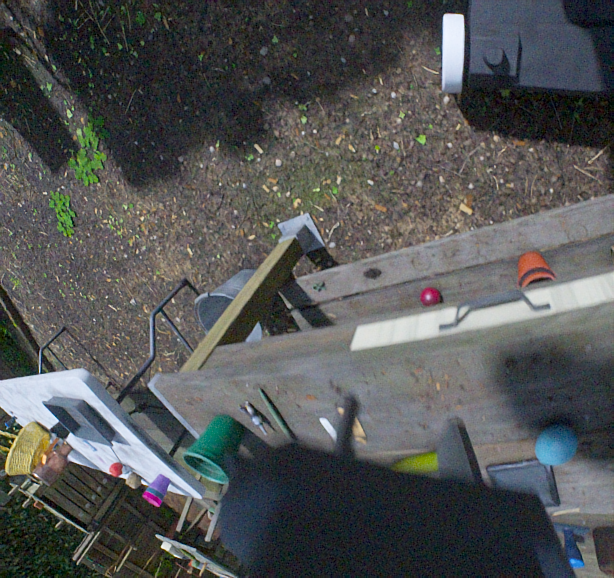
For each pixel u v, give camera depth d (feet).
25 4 3.643
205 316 4.855
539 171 3.197
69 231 5.871
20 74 4.253
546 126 2.945
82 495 13.908
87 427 4.558
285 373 1.900
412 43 2.899
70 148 4.793
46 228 6.115
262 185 4.266
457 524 0.295
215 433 2.220
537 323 1.351
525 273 2.651
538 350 1.342
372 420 1.913
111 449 4.662
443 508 0.314
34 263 7.013
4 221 6.520
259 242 4.763
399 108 3.316
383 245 4.259
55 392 4.216
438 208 3.793
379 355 1.675
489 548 0.278
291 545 0.263
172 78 3.742
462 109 3.130
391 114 3.375
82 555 12.621
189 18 3.276
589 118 2.750
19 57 4.097
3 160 5.419
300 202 4.253
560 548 0.282
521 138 3.092
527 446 1.695
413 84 3.136
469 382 1.551
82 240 5.932
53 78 4.139
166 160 4.441
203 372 2.303
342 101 3.434
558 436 1.420
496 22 2.204
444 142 3.370
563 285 1.568
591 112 2.726
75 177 5.057
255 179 4.245
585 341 1.247
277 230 4.578
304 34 3.122
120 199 5.072
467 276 3.202
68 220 5.697
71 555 15.880
